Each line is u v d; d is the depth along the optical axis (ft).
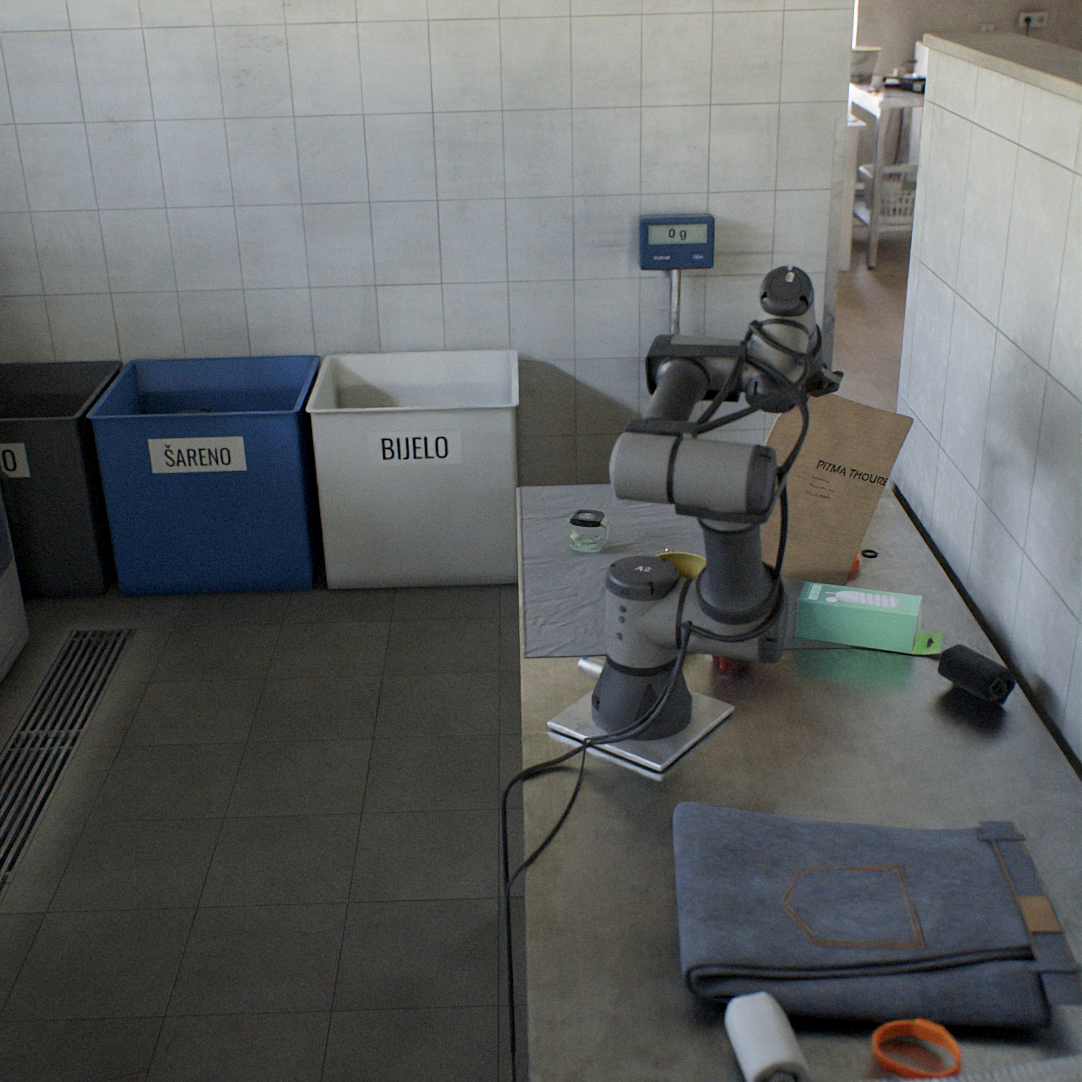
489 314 14.145
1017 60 6.158
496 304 14.104
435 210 13.702
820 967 4.422
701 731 5.787
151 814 10.164
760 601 5.348
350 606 13.069
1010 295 6.273
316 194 13.614
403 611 12.951
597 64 13.167
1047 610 5.945
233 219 13.698
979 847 4.891
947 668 6.040
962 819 5.260
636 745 5.704
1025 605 6.204
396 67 13.142
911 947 4.457
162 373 14.142
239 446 12.760
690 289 14.080
